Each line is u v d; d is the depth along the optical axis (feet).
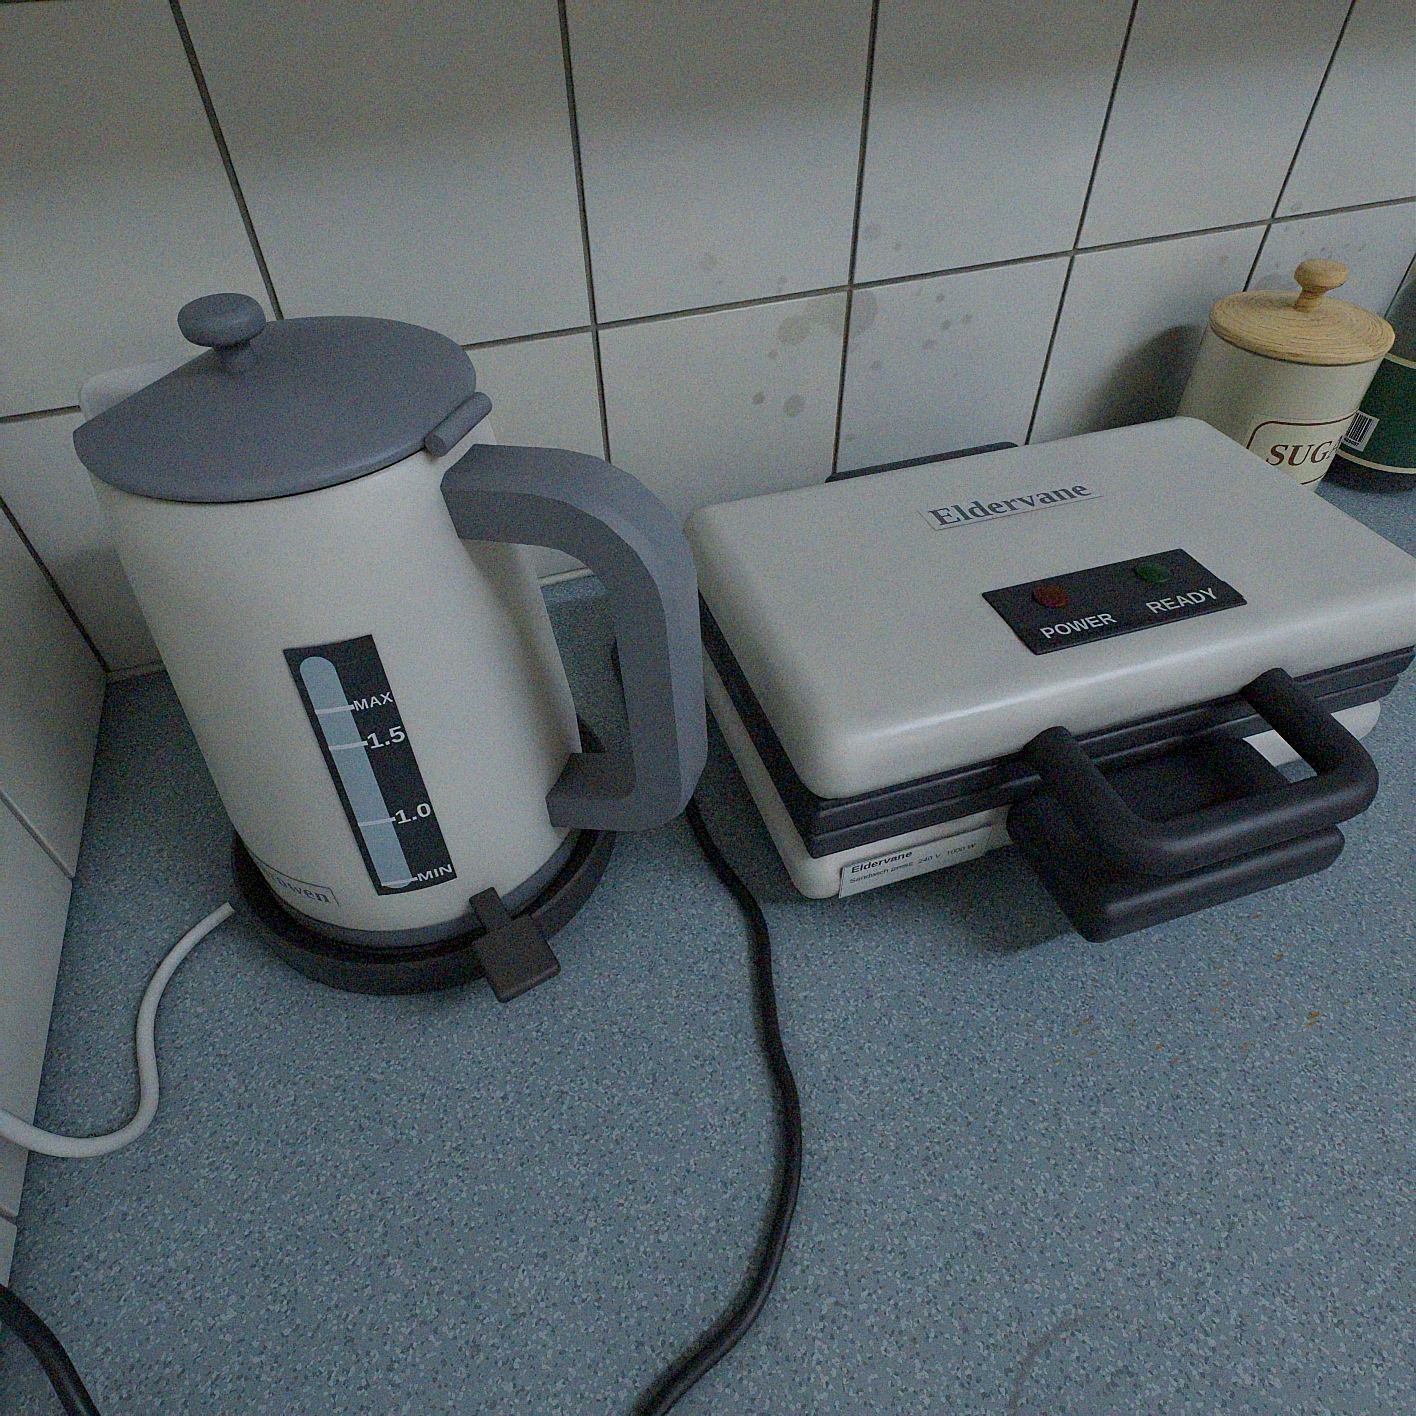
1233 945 1.280
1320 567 1.296
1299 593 1.254
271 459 0.818
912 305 1.794
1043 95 1.611
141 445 0.835
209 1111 1.138
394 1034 1.206
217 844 1.438
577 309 1.577
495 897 1.200
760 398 1.813
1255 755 1.298
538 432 1.700
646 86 1.395
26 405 1.389
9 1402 0.930
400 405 0.883
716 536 1.386
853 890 1.275
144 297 1.350
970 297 1.827
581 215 1.489
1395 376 1.947
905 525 1.391
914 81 1.522
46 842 1.326
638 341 1.652
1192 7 1.601
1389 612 1.252
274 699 0.946
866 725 1.094
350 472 0.829
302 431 0.843
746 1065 1.168
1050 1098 1.132
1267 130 1.811
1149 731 1.266
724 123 1.466
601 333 1.619
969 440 2.067
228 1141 1.112
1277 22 1.672
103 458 0.834
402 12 1.238
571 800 1.198
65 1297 0.996
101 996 1.253
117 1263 1.019
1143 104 1.687
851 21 1.433
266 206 1.328
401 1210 1.053
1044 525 1.384
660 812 1.154
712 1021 1.212
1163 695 1.192
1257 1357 0.939
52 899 1.303
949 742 1.119
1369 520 2.034
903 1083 1.148
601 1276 1.002
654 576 0.898
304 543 0.846
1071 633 1.194
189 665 0.952
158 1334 0.970
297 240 1.369
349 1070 1.173
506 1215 1.047
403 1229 1.039
